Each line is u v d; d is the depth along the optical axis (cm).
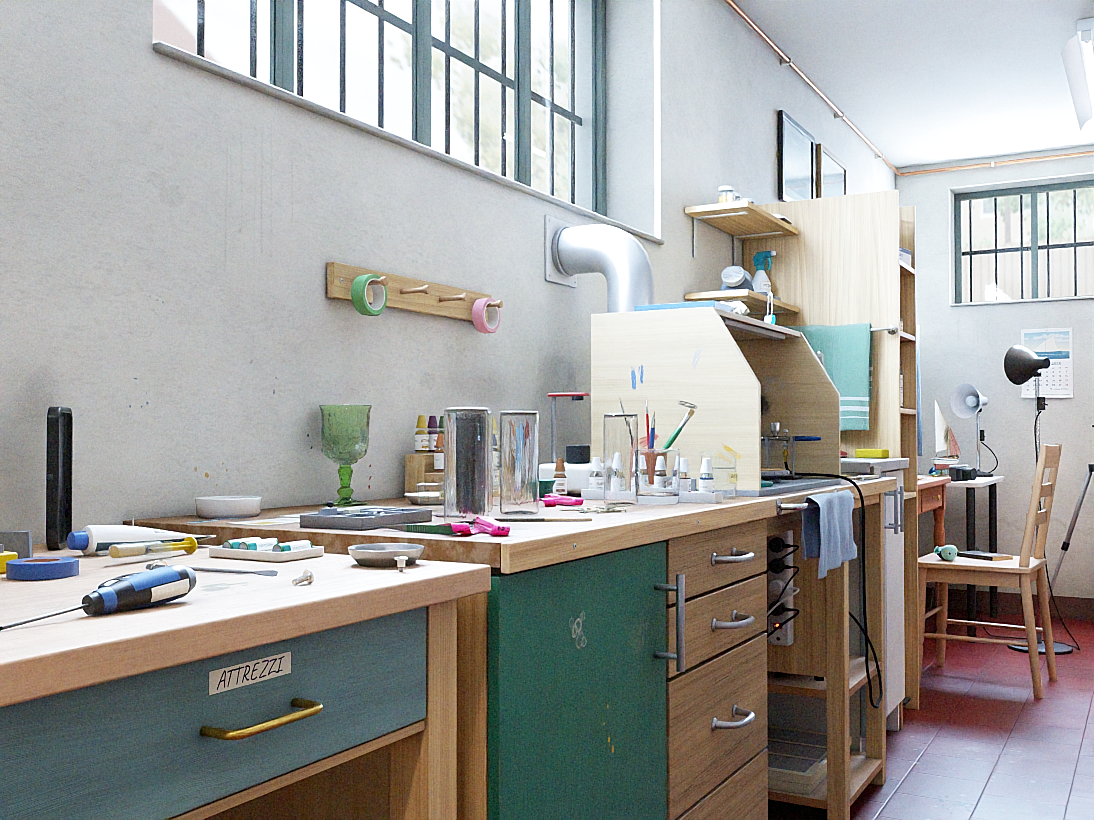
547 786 125.4
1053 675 408.5
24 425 134.2
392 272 199.6
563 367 257.1
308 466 179.2
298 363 177.4
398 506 174.6
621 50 315.5
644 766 149.2
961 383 573.9
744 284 323.3
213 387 161.3
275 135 173.2
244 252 167.1
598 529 134.5
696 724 165.7
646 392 211.8
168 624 77.5
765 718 194.9
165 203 153.8
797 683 262.1
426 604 102.6
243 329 166.7
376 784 125.0
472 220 223.2
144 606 84.3
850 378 343.1
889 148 551.2
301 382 178.0
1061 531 549.1
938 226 580.9
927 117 497.3
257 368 169.2
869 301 348.4
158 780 78.6
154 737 78.3
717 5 351.2
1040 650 458.4
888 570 320.7
